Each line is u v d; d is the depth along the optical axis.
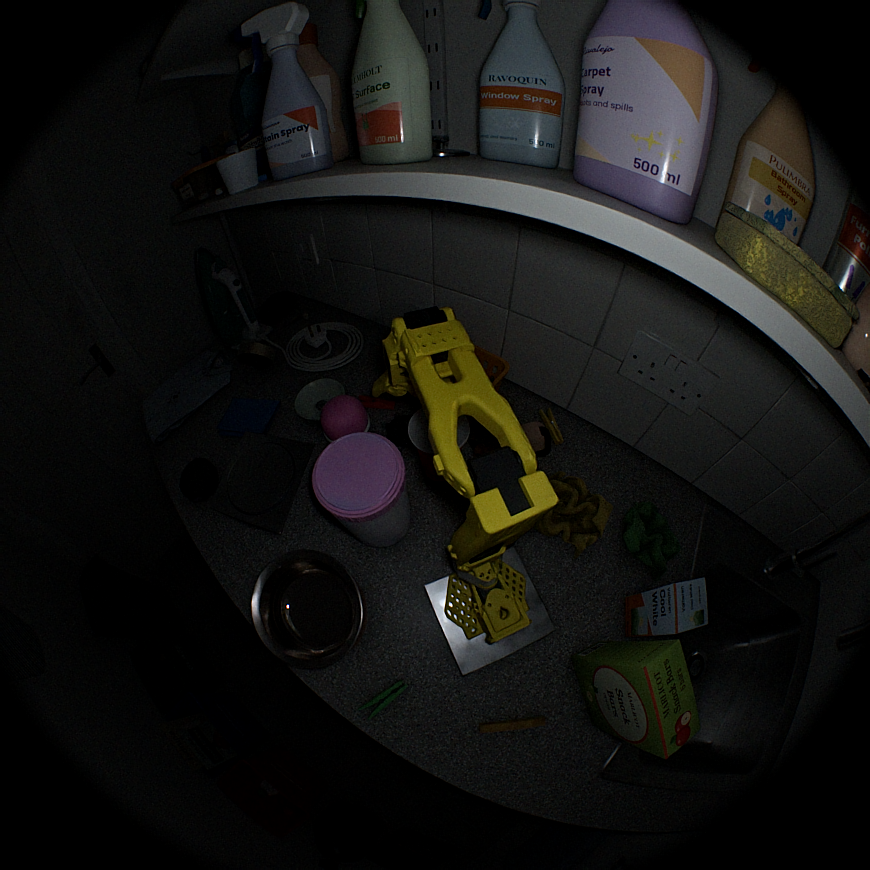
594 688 0.226
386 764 0.673
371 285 0.620
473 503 0.166
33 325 0.326
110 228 0.430
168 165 0.470
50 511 0.518
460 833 0.412
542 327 0.444
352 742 0.735
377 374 0.603
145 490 1.006
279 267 0.792
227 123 0.413
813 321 0.052
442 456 0.188
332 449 0.311
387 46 0.094
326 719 0.795
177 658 0.704
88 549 0.708
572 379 0.474
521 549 0.390
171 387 0.620
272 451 0.440
